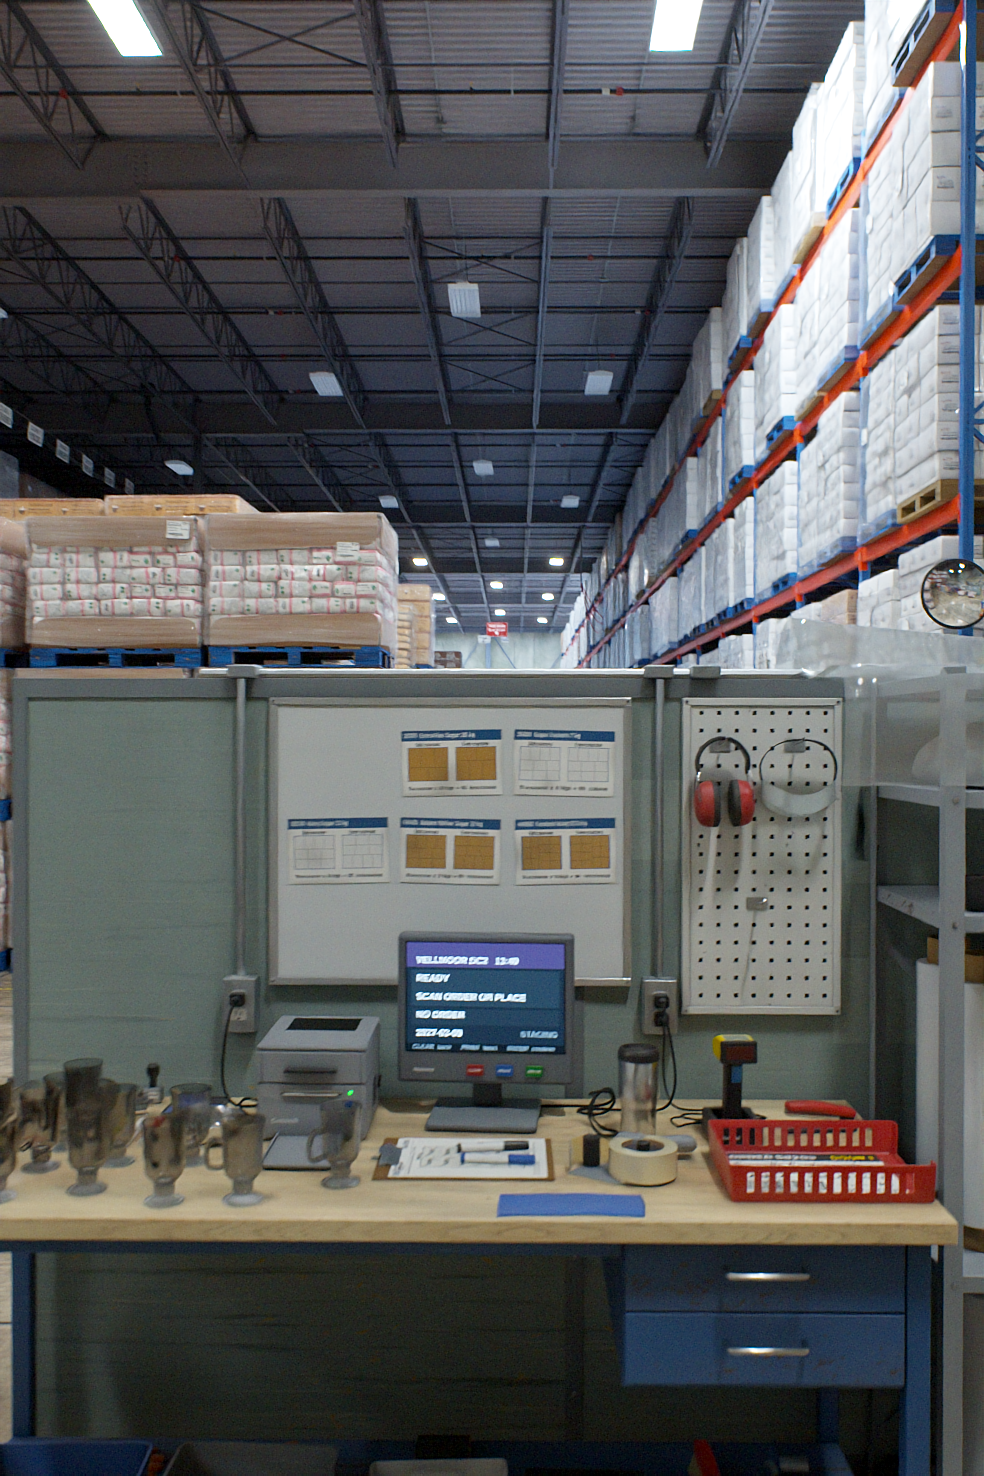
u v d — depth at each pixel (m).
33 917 2.809
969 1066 2.383
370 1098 2.546
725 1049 2.428
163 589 9.197
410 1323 2.808
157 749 2.802
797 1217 2.083
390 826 2.782
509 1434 2.808
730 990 2.778
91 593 9.207
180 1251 2.126
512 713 2.777
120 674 9.156
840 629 11.668
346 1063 2.463
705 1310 2.104
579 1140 2.480
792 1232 2.066
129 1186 2.222
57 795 2.805
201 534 9.246
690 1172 2.298
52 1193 2.187
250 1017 2.758
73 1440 2.703
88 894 2.807
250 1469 2.466
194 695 2.795
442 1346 2.808
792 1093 2.794
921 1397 2.107
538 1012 2.604
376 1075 2.657
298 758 2.783
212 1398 2.815
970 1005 2.381
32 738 2.805
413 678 2.790
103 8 11.823
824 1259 2.101
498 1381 2.807
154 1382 2.816
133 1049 2.809
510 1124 2.528
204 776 2.801
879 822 2.753
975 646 8.908
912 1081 2.791
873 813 2.736
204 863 2.803
